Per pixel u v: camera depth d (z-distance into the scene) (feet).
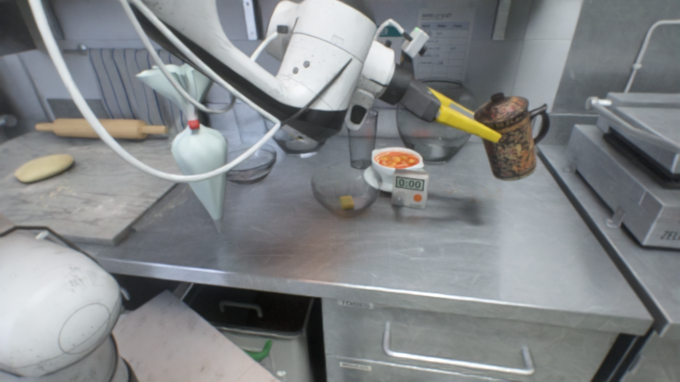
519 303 1.903
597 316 1.842
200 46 1.022
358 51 1.340
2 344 0.876
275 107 1.260
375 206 2.740
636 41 3.096
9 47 3.840
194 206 2.802
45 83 4.373
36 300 0.909
